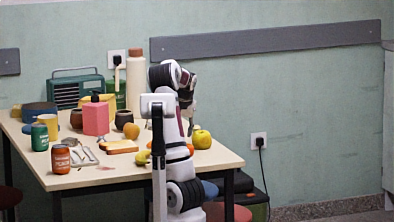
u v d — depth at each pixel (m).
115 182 3.590
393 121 5.178
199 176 3.743
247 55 4.970
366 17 5.141
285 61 5.044
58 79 4.546
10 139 4.152
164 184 3.240
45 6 4.591
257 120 5.063
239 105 5.013
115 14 4.706
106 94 4.374
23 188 4.739
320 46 5.068
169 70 3.423
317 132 5.189
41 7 4.586
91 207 4.870
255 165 5.113
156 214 3.258
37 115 4.302
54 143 4.022
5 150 4.569
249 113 5.040
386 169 5.294
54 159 3.602
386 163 5.288
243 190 4.740
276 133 5.113
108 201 4.892
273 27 4.972
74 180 3.552
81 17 4.656
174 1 4.787
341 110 5.208
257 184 5.139
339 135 5.235
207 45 4.868
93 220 4.888
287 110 5.106
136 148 3.878
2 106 4.623
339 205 5.307
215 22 4.878
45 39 4.623
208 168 3.698
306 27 5.021
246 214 4.012
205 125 4.975
